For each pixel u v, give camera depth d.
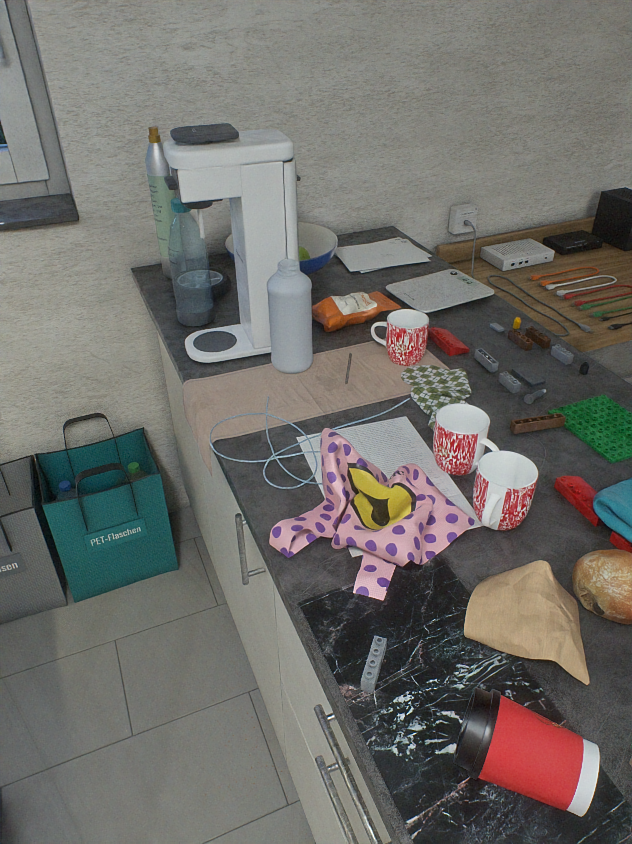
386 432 1.190
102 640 1.912
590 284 2.013
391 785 0.695
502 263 2.093
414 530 0.903
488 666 0.805
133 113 1.622
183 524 2.285
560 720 0.750
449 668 0.803
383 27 1.738
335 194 1.931
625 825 0.664
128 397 2.028
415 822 0.667
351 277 1.745
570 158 2.179
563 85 2.028
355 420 1.222
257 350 1.407
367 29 1.726
